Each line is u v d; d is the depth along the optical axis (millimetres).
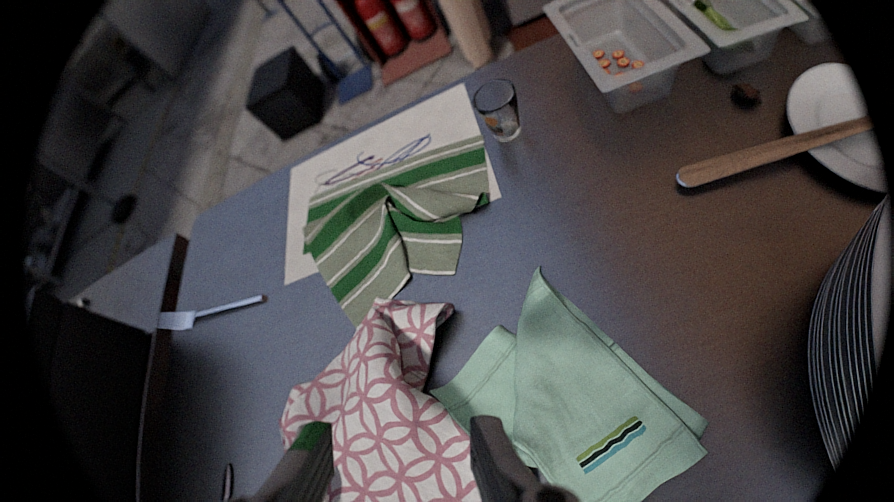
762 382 250
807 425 226
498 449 130
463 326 360
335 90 2341
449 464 298
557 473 263
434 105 517
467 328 358
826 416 195
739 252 293
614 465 253
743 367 259
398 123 530
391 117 543
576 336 311
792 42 351
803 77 316
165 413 467
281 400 403
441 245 407
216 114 2960
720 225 309
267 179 599
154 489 454
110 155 3850
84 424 406
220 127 2808
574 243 354
